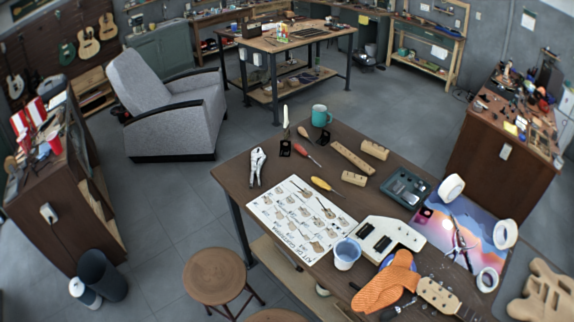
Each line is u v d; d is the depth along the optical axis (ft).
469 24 9.845
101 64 11.315
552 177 4.033
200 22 12.666
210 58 15.191
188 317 4.564
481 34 9.576
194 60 15.180
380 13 11.972
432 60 12.702
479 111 5.503
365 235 2.800
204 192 7.237
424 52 12.855
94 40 9.911
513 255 2.361
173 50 12.657
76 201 3.943
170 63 12.929
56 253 3.858
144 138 7.485
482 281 2.235
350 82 12.051
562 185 6.338
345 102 10.649
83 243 4.357
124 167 8.075
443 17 10.830
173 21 12.680
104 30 10.053
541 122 5.285
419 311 2.151
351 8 12.822
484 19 8.998
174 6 12.546
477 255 2.511
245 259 5.502
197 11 13.667
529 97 6.097
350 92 11.299
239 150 8.554
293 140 4.298
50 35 8.145
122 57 6.874
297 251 2.830
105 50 11.028
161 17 12.402
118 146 8.983
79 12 8.757
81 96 11.057
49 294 4.190
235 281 3.520
